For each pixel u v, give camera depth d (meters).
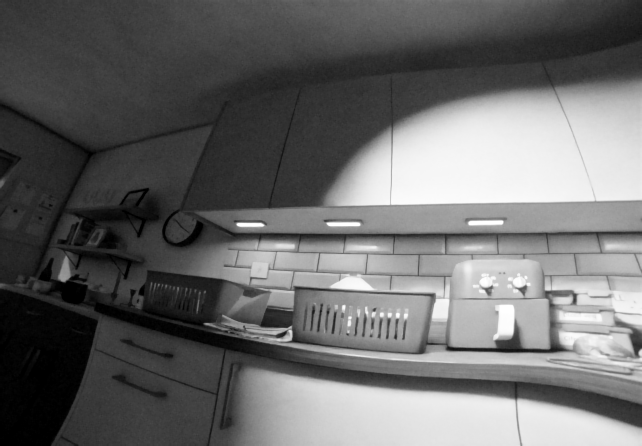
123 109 1.966
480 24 1.072
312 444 0.508
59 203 2.407
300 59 1.446
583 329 0.720
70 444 0.689
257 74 1.584
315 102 1.257
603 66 0.868
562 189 0.752
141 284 1.657
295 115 1.259
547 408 0.414
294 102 1.304
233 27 1.253
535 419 0.413
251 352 0.626
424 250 1.204
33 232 2.181
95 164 2.559
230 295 0.902
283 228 1.372
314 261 1.349
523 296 0.711
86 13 1.200
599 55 0.892
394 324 0.667
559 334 0.744
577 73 0.890
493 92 0.979
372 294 0.712
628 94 0.797
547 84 0.914
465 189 0.866
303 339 0.727
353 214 1.102
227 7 1.139
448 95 1.041
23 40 1.389
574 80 0.883
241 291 0.952
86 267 1.930
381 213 1.061
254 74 1.586
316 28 1.231
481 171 0.871
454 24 1.096
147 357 0.734
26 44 1.410
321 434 0.513
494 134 0.907
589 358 0.550
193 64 1.519
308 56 1.419
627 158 0.717
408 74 1.159
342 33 1.245
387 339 0.659
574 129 0.810
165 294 0.930
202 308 0.884
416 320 0.653
